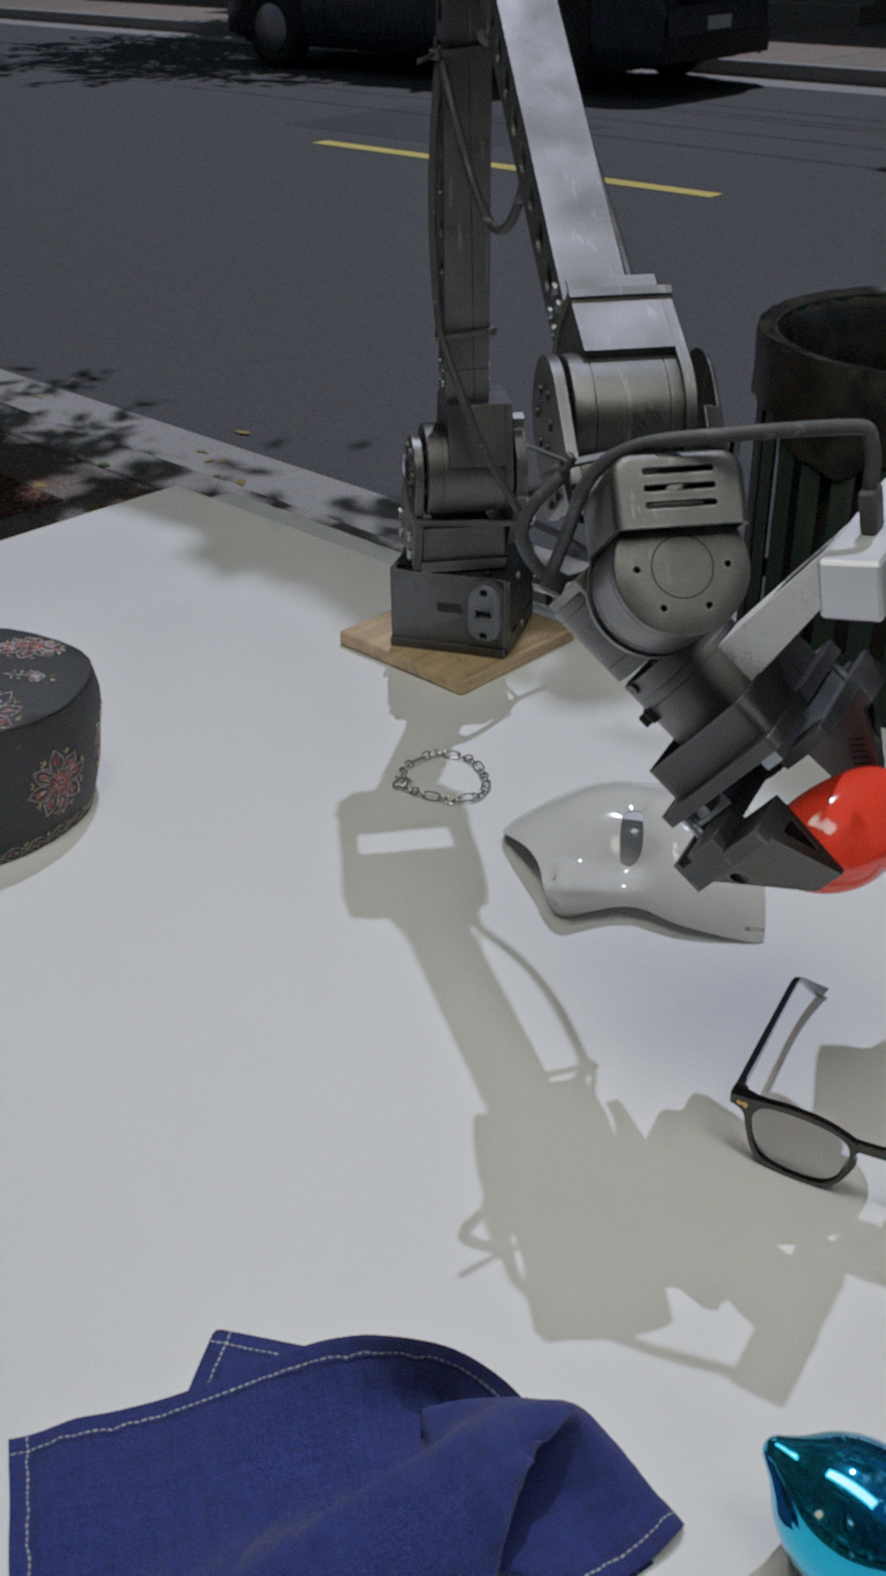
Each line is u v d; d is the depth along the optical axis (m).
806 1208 0.717
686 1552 0.570
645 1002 0.851
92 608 1.325
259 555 1.425
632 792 0.961
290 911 0.930
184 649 1.251
